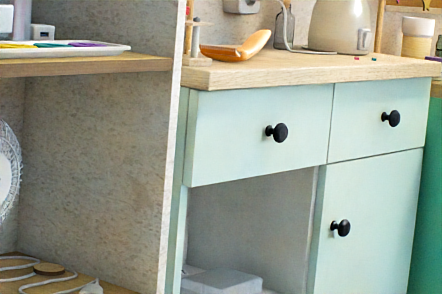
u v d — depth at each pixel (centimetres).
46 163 174.2
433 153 229.9
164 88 157.6
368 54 225.6
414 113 220.4
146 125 160.3
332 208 200.3
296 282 201.0
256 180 205.0
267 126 178.9
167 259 169.6
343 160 200.7
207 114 165.9
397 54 278.6
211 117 166.8
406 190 223.2
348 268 209.0
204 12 213.4
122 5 161.5
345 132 199.6
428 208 231.5
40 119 174.4
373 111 206.7
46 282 163.6
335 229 202.5
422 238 232.9
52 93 172.2
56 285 163.5
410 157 222.2
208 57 181.2
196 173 166.1
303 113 187.2
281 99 181.2
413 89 218.4
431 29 264.5
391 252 222.5
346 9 216.5
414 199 226.9
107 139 165.4
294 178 199.6
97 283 162.3
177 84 157.5
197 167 166.1
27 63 134.1
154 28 157.9
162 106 158.1
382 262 220.0
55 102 171.9
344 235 199.4
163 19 156.7
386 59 216.0
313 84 188.3
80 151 169.2
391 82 210.5
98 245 168.3
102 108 165.6
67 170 171.3
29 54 138.5
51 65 137.4
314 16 220.2
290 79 178.7
